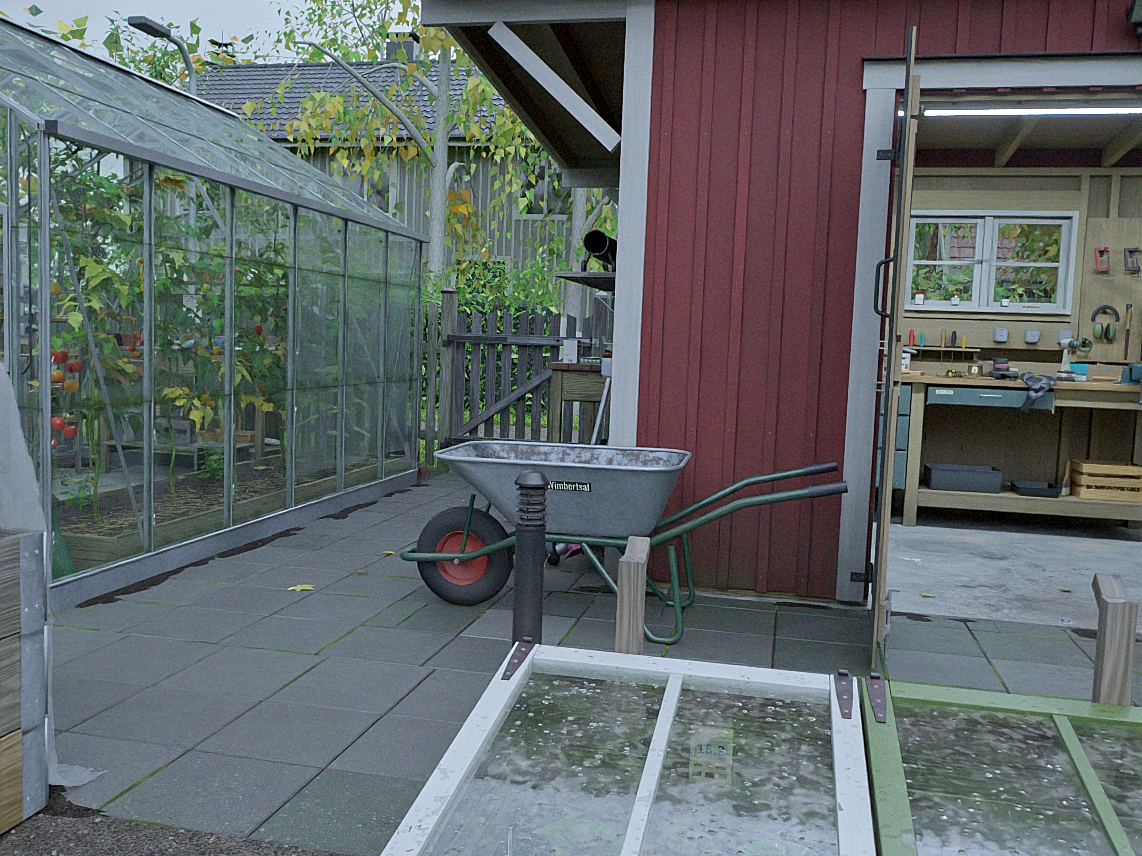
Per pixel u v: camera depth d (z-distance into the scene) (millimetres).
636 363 4073
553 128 6307
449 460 3466
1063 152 6140
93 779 2237
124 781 2233
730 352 3994
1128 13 3539
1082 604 4155
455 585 3769
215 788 2218
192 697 2756
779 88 3893
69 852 1930
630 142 4011
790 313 3947
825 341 3927
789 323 3951
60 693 2750
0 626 1945
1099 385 5563
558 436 5691
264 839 2004
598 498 3408
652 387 4072
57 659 3026
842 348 3915
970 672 3224
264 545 4731
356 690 2857
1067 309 6137
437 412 12760
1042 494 5738
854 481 3919
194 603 3691
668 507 4111
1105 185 6103
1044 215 6126
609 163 6987
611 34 4802
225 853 1945
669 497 3732
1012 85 3690
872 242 3838
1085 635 3703
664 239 4017
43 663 2062
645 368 4089
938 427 6419
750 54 3891
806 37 3857
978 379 5698
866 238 3842
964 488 5857
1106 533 5885
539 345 7343
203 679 2903
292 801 2169
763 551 4025
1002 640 3605
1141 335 6048
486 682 2965
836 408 3937
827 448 3956
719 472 4055
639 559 1813
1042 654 3453
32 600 2021
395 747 2470
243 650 3177
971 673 3215
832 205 3883
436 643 3325
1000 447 6347
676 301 4041
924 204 6271
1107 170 6032
